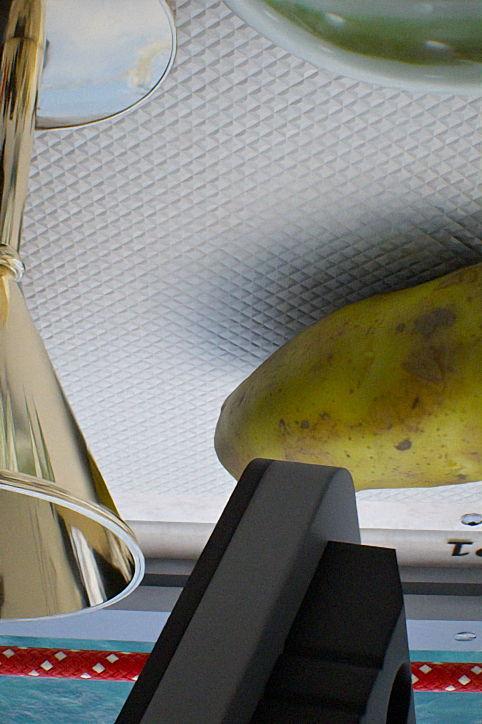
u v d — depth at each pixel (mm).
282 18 271
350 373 357
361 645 105
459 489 484
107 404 442
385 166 343
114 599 268
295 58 312
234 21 303
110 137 337
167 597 566
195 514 508
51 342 413
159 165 345
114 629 581
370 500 492
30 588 278
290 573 106
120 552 261
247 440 377
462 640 579
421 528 513
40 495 232
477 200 352
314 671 104
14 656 541
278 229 365
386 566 111
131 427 454
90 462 252
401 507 499
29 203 359
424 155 339
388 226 363
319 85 320
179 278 385
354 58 278
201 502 500
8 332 261
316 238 368
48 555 277
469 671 541
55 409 253
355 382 357
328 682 103
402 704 113
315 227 364
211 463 473
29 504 278
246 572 107
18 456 237
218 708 97
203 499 498
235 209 359
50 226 367
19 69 296
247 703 101
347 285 385
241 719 100
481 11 280
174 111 328
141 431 456
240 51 311
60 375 429
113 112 326
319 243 370
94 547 270
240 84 320
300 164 343
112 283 387
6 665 540
